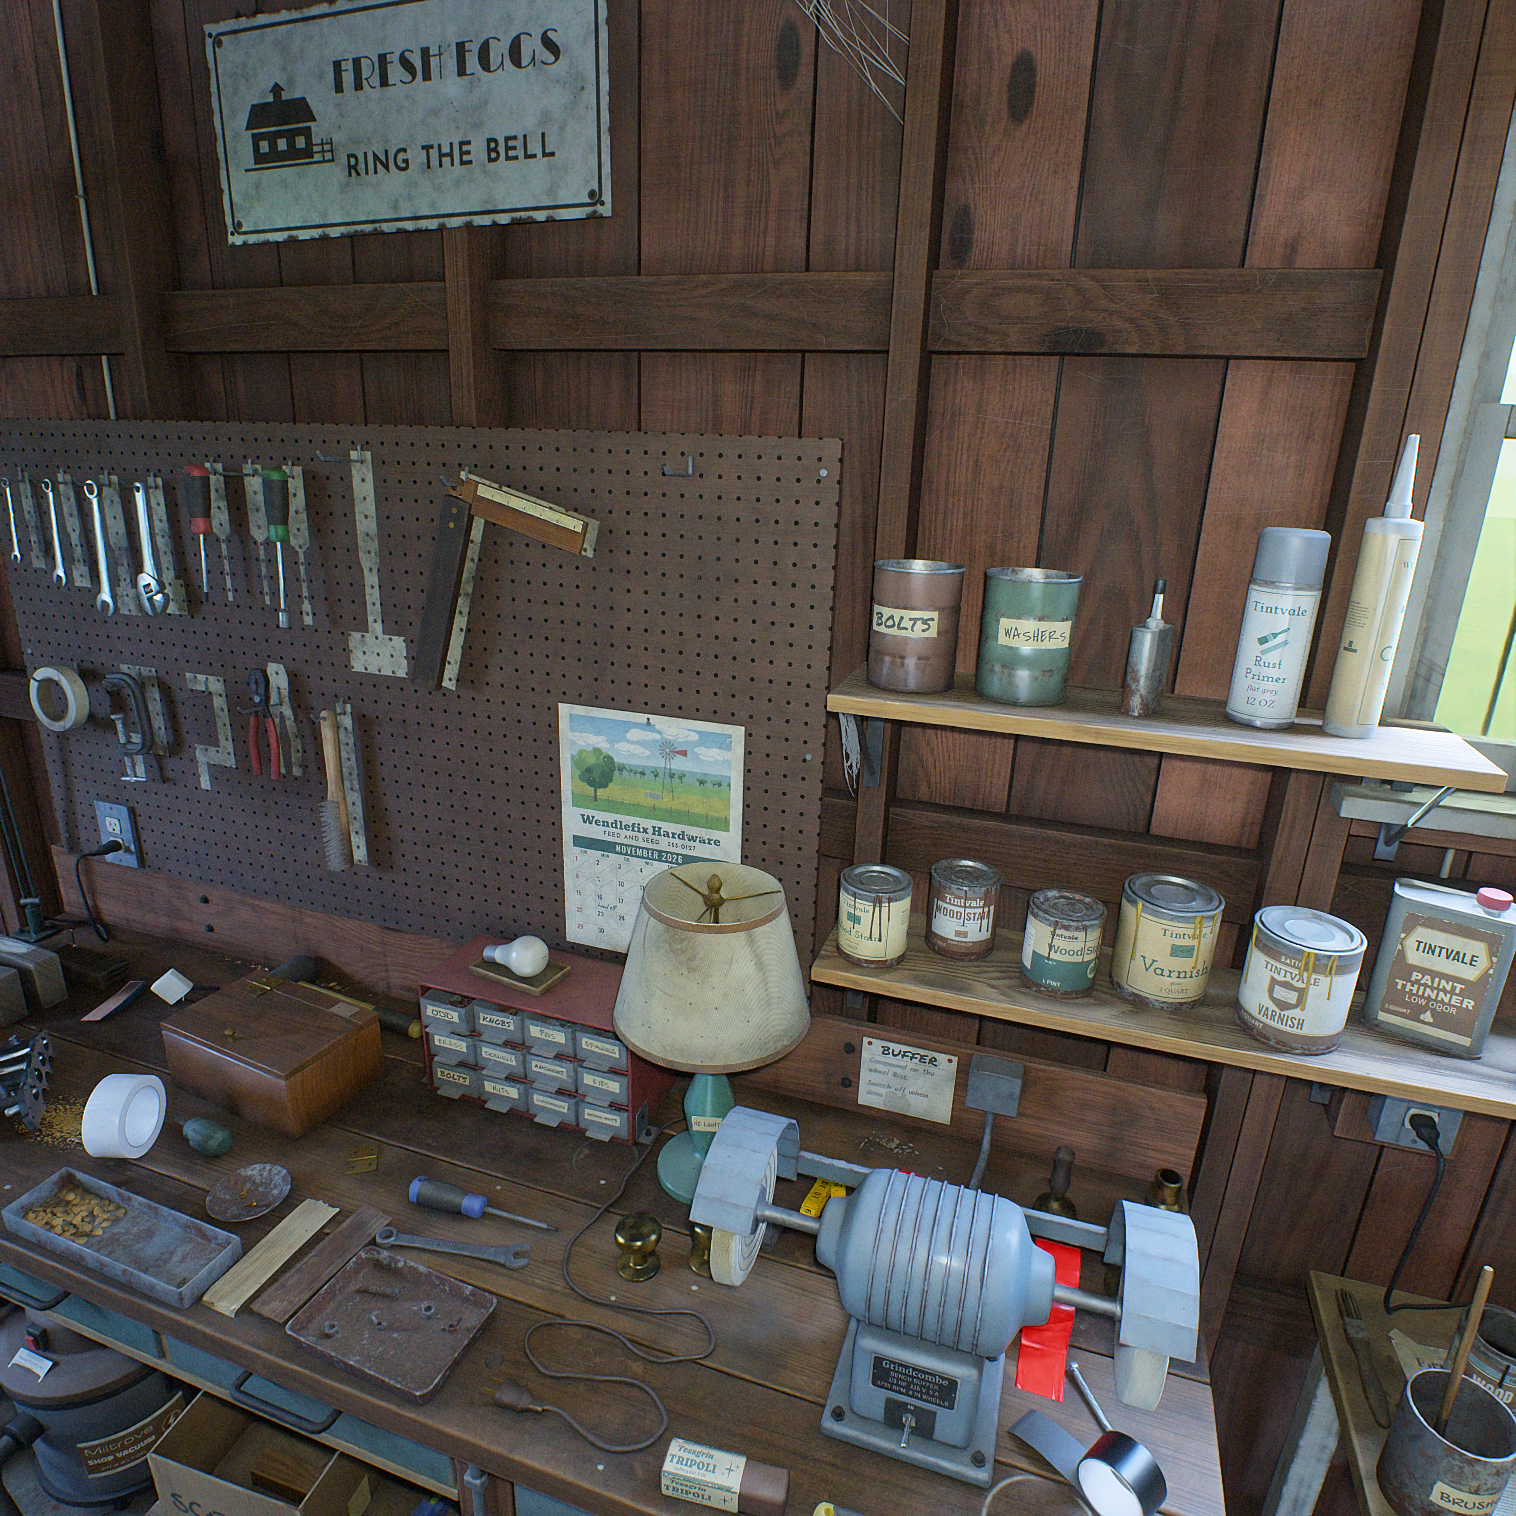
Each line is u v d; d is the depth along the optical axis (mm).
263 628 1480
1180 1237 830
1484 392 993
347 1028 1368
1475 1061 998
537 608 1313
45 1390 1484
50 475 1535
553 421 1363
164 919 1783
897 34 1087
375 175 1242
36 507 1566
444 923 1535
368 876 1559
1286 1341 1359
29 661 1679
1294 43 974
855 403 1223
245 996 1434
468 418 1303
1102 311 1063
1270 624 942
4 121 1520
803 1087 1420
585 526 1222
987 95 1075
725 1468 869
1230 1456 1502
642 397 1311
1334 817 1096
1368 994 1055
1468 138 881
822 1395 975
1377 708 939
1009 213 1103
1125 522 1160
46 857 2019
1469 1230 1274
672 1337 1034
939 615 1033
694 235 1226
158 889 1764
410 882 1533
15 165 1538
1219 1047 1013
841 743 1363
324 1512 1359
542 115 1151
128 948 1760
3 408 1699
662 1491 872
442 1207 1180
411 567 1359
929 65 1008
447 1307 1055
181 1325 1028
